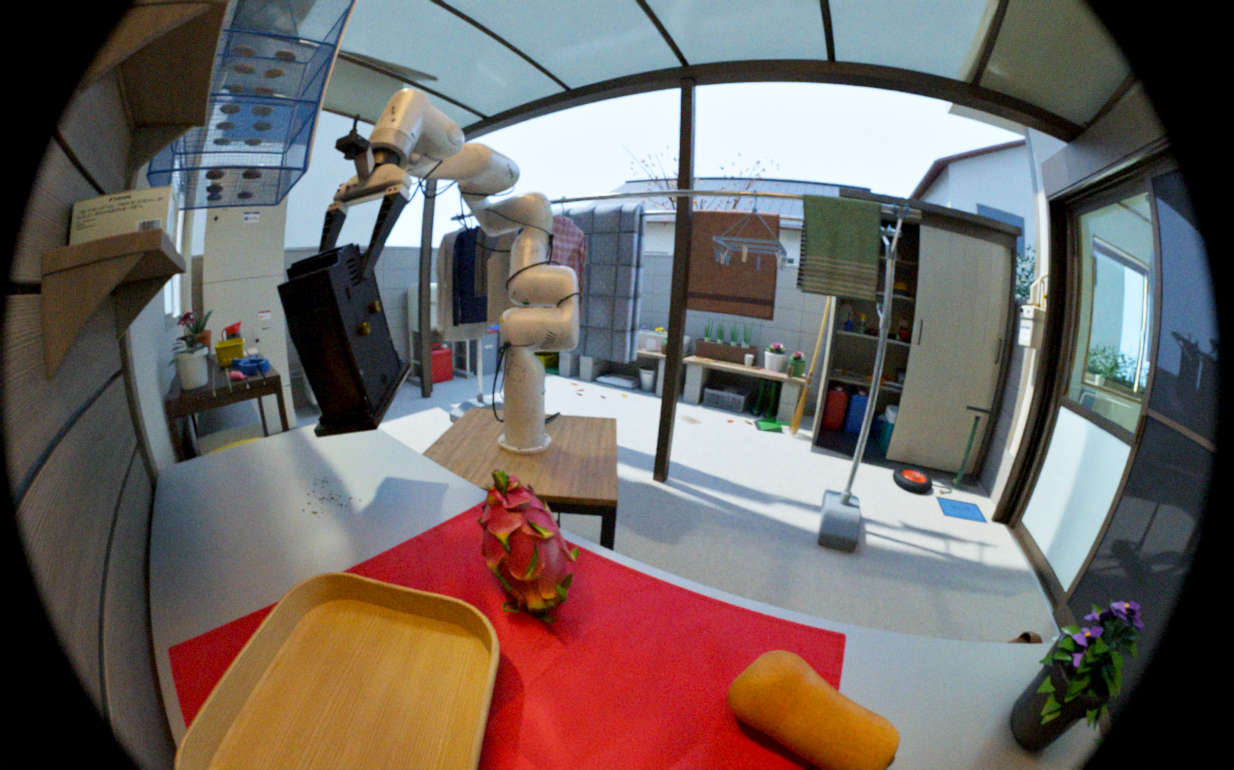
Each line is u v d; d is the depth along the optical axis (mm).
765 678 168
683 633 266
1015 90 878
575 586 319
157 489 254
